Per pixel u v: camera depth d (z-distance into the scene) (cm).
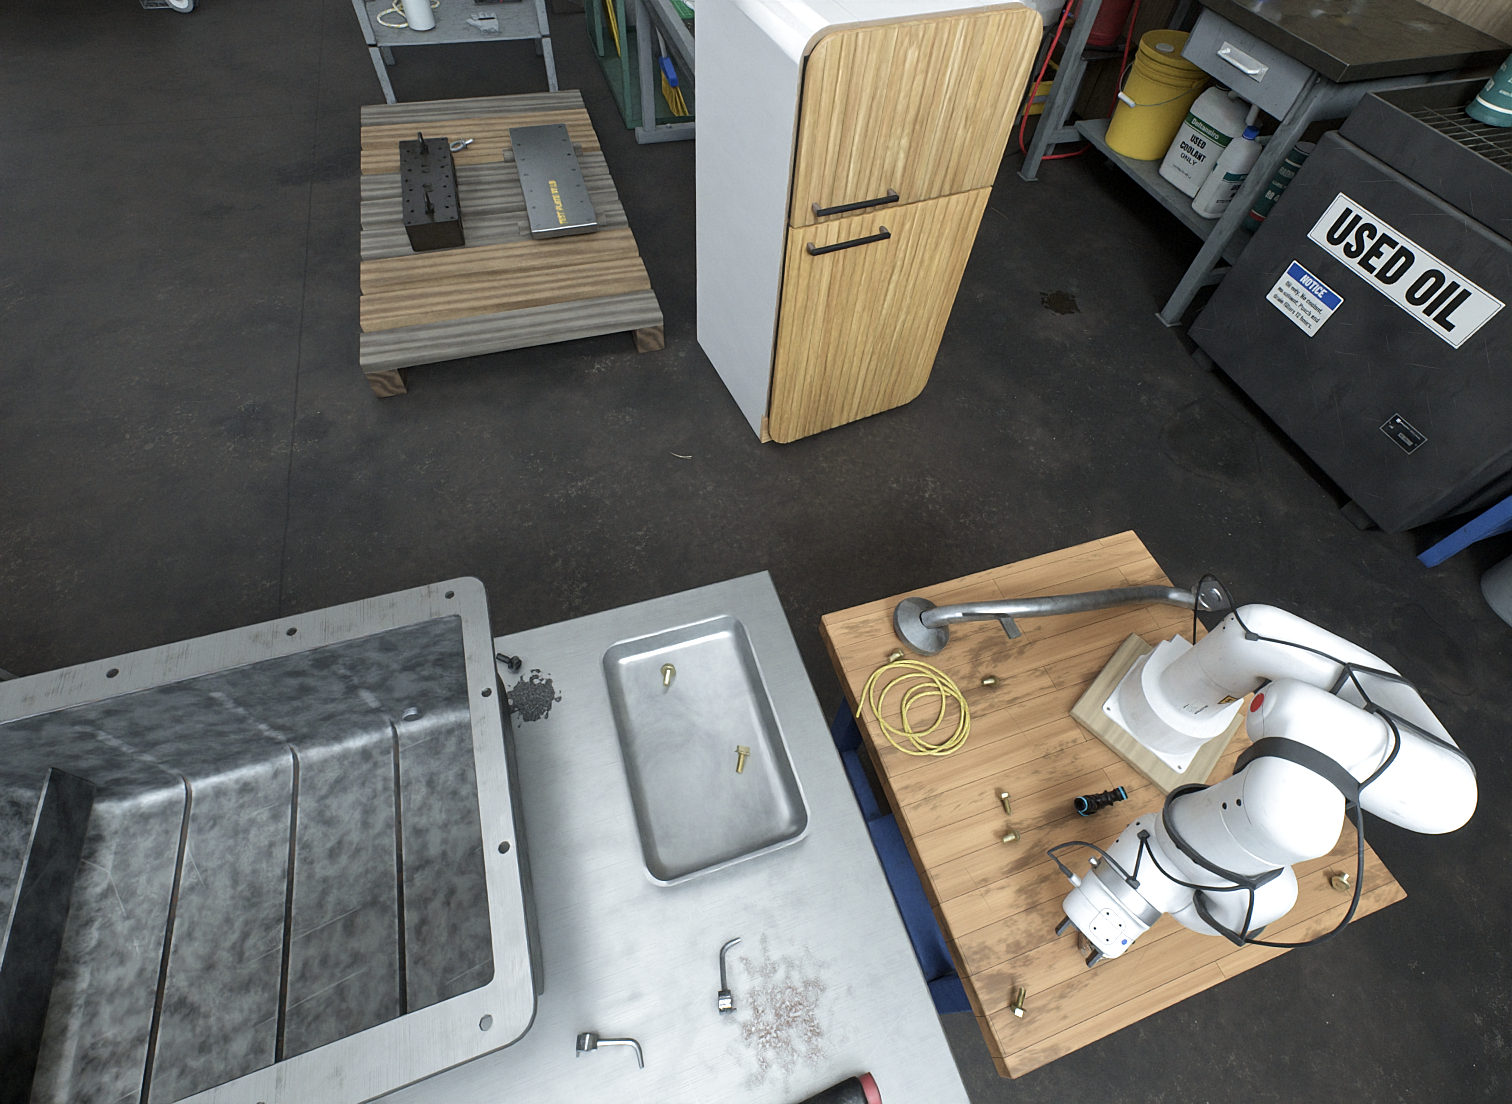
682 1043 64.0
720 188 181.6
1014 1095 126.6
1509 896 152.3
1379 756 61.9
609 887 71.1
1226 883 68.5
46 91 307.2
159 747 67.5
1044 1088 127.5
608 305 226.5
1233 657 83.9
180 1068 60.8
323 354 224.9
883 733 100.8
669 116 330.5
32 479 190.0
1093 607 107.0
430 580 179.9
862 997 67.0
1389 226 184.9
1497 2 205.4
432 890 69.6
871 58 131.3
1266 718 65.9
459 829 73.0
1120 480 215.4
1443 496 186.8
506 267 235.0
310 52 346.5
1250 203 224.9
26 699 58.8
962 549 196.4
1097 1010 82.7
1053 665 108.7
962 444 219.8
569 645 86.2
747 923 70.0
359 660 66.8
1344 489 209.6
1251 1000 137.7
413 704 76.6
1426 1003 139.6
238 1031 62.4
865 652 108.0
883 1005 66.7
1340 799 60.0
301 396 213.8
